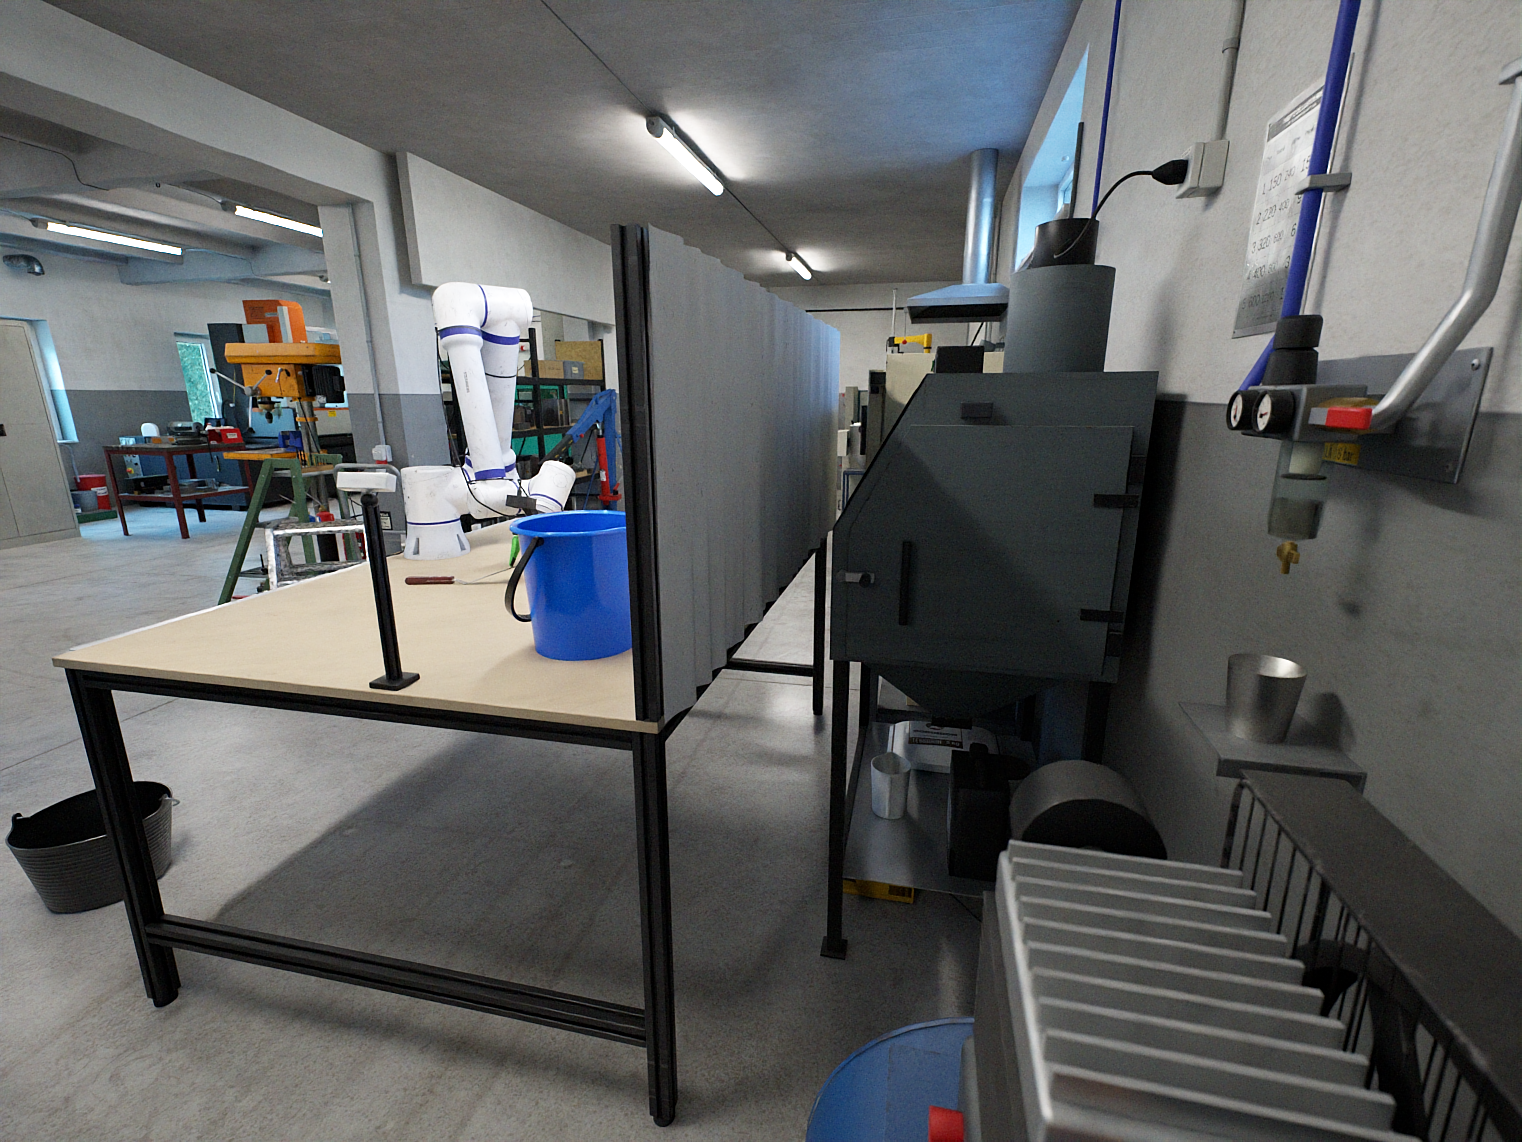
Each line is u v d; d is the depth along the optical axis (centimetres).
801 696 331.2
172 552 627.3
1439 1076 36.9
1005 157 441.7
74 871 191.9
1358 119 85.4
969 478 142.3
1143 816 54.6
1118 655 144.0
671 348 106.4
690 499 115.1
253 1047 156.4
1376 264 79.9
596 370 726.8
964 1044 59.2
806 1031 158.8
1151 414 134.1
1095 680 148.4
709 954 180.1
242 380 478.4
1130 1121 34.0
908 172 470.2
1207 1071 35.0
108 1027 162.0
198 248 759.4
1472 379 64.5
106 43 294.3
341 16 279.3
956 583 148.0
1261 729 82.0
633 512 107.8
